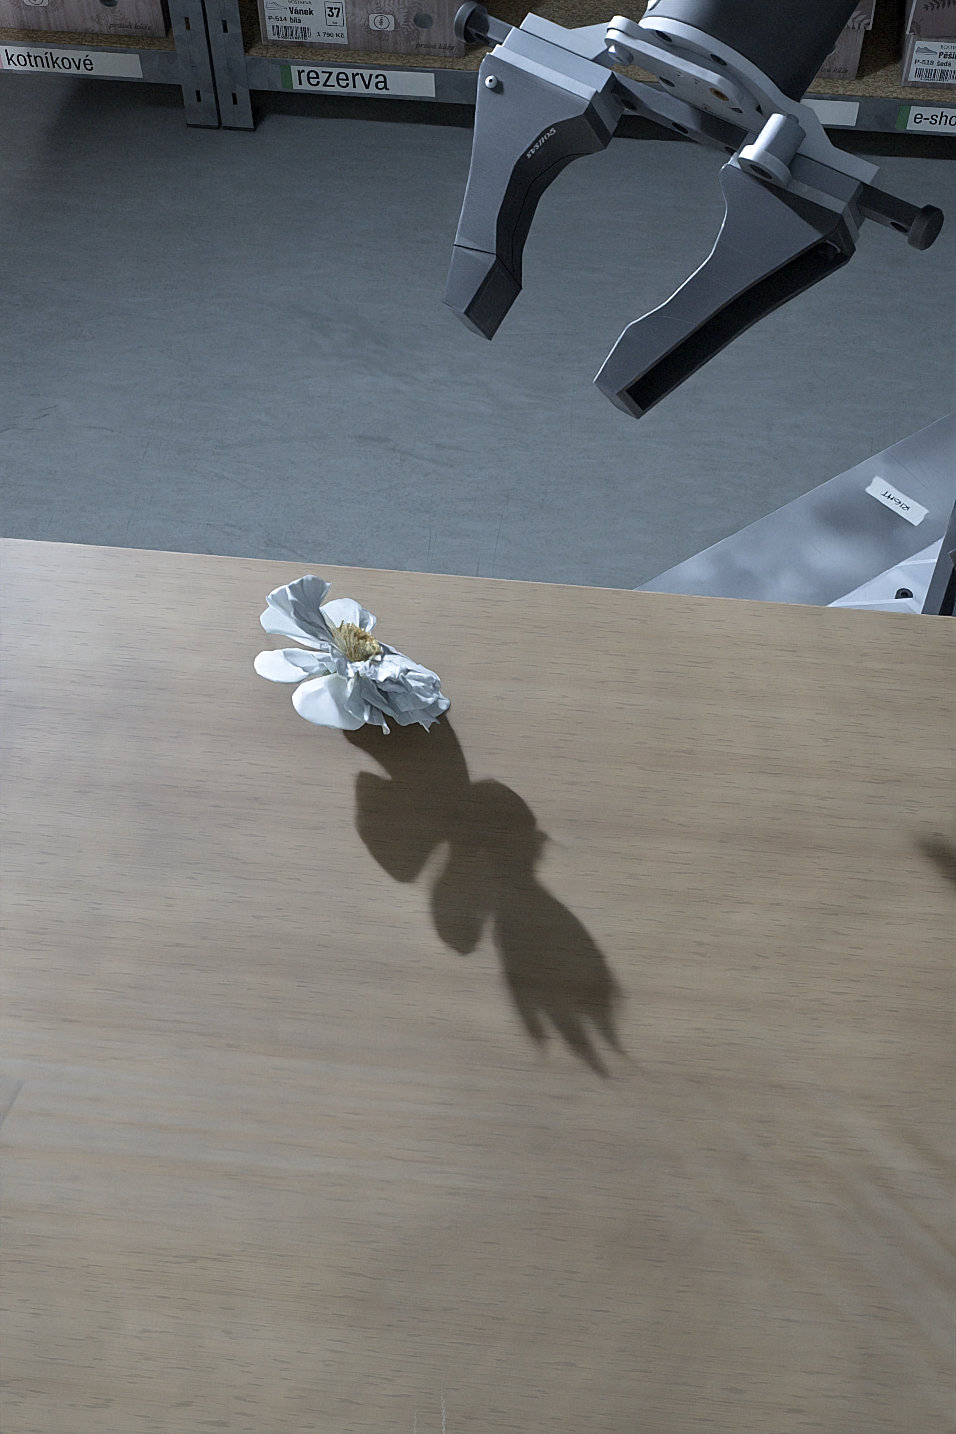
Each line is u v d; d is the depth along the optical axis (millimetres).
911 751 606
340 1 1989
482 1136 530
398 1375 492
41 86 2163
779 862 582
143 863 582
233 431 1849
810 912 572
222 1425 485
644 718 613
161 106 2142
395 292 1964
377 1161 526
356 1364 494
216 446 1838
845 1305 503
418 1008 553
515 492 1803
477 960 562
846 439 1842
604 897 575
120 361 1905
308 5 1997
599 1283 506
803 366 1900
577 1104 536
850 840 586
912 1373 492
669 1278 507
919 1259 510
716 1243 512
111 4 2054
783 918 570
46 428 1852
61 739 608
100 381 1889
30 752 606
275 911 572
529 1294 504
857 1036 548
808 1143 529
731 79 573
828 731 610
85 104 2144
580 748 606
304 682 622
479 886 577
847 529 1155
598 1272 508
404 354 1911
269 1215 517
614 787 598
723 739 608
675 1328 499
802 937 567
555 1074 541
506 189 593
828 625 635
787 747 606
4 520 1783
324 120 2127
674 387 588
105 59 2057
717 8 561
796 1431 484
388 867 581
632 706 616
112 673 624
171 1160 526
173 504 1794
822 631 634
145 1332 499
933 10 1920
